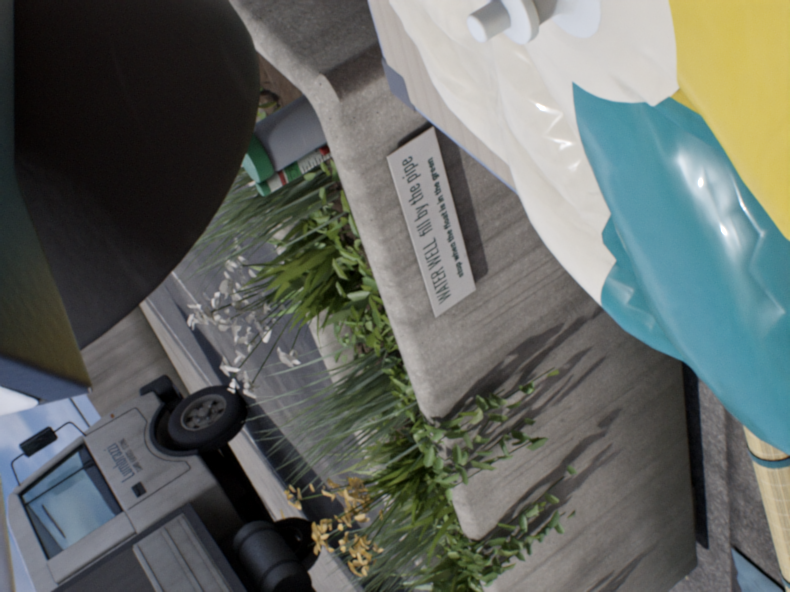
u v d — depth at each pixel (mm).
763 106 288
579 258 457
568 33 331
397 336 1731
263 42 1485
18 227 62
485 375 1854
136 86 80
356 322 1964
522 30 312
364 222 1548
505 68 404
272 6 1508
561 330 1905
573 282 1854
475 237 1666
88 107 78
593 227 428
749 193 339
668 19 291
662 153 345
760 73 281
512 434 1959
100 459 10742
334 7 1482
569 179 418
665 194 353
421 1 448
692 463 2523
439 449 1920
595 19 313
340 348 2355
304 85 1423
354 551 2199
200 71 83
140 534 9721
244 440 13563
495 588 2242
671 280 382
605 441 2172
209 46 84
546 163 419
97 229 77
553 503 2126
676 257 369
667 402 2226
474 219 1645
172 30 83
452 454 1900
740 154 306
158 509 9992
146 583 9903
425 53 480
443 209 1588
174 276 9981
